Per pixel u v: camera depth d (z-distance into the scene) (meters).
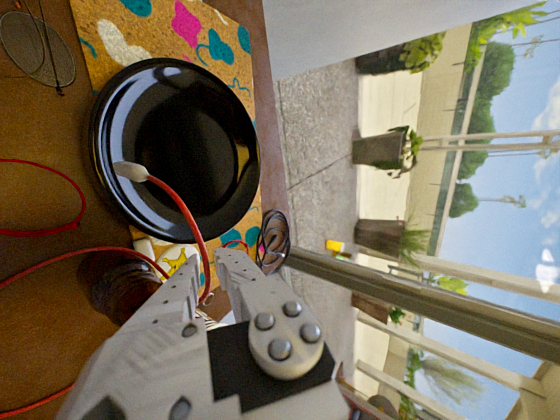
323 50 0.797
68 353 0.193
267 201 0.393
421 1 0.518
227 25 0.268
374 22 0.604
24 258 0.163
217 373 0.055
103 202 0.197
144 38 0.200
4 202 0.151
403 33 0.734
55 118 0.165
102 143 0.168
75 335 0.195
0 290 0.156
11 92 0.147
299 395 0.052
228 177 0.293
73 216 0.182
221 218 0.285
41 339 0.177
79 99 0.174
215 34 0.257
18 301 0.164
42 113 0.160
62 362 0.191
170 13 0.215
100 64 0.178
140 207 0.203
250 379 0.054
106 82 0.167
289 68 0.998
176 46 0.224
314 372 0.056
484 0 0.563
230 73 0.283
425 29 0.725
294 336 0.058
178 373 0.051
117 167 0.146
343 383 2.598
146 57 0.204
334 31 0.628
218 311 0.335
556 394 3.202
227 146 0.284
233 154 0.294
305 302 2.613
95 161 0.164
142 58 0.202
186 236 0.239
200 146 0.252
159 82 0.200
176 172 0.233
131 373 0.051
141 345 0.058
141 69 0.180
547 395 3.389
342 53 0.873
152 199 0.217
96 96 0.164
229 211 0.295
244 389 0.052
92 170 0.167
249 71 0.308
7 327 0.161
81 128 0.178
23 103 0.152
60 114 0.167
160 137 0.215
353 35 0.684
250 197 0.312
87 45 0.171
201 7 0.239
